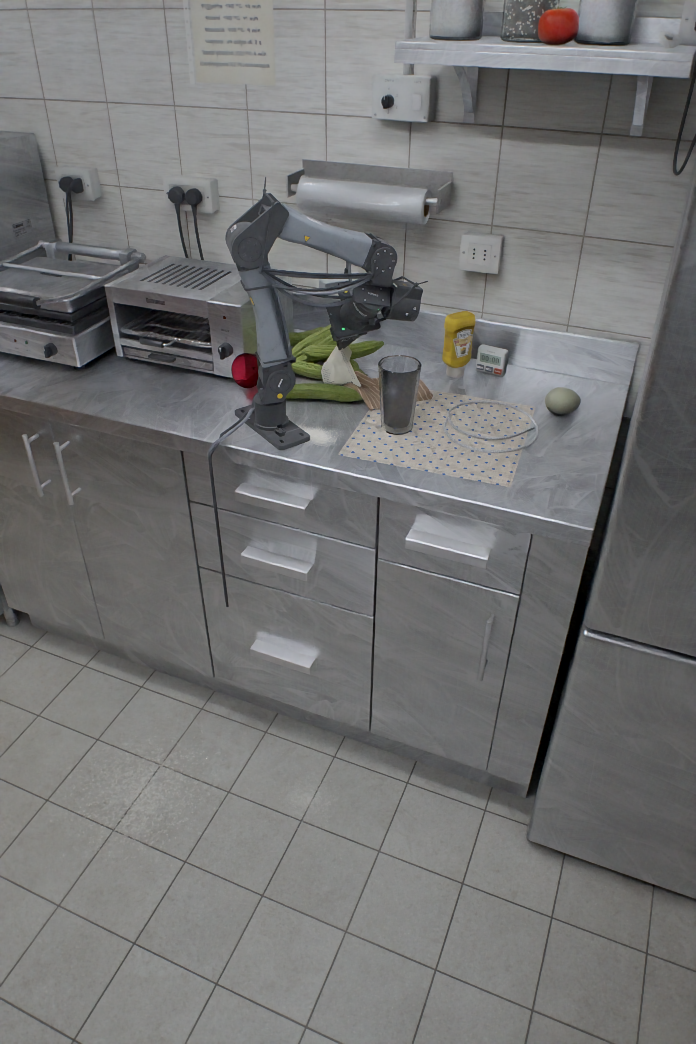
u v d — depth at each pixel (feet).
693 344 3.263
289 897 5.457
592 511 4.324
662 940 5.193
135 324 5.949
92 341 5.834
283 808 6.053
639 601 4.100
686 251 3.076
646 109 4.685
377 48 5.120
